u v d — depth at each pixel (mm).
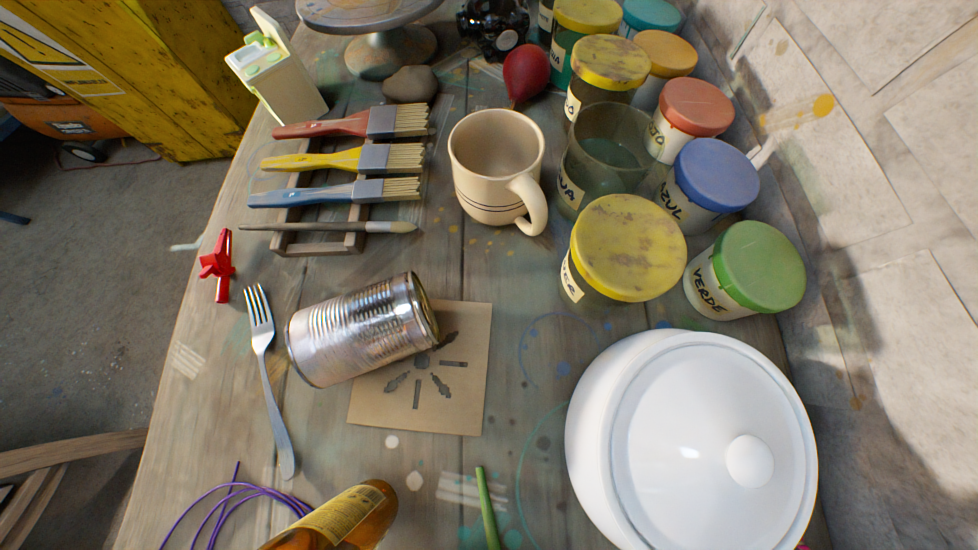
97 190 1373
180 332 293
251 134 395
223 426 262
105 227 1290
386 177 369
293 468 246
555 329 306
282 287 315
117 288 1176
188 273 1212
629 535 175
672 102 324
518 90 379
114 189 1376
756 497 168
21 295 1151
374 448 263
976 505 161
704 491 170
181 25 903
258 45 324
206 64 1020
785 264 254
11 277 1182
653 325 310
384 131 350
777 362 297
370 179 324
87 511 876
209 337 292
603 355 257
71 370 1041
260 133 396
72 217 1309
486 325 305
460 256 333
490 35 395
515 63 366
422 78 382
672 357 217
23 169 1419
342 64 451
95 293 1164
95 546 843
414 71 373
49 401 996
